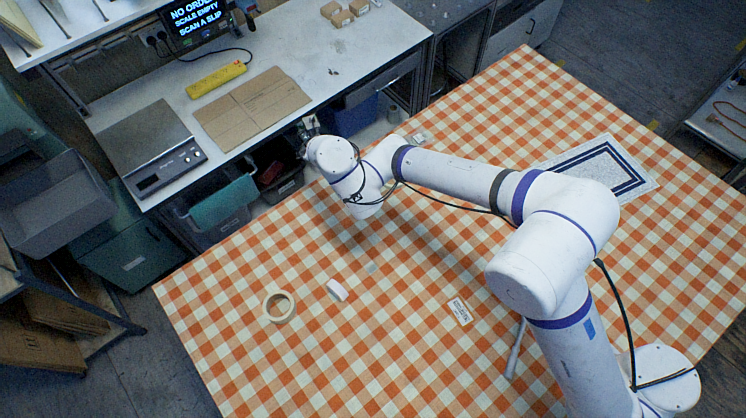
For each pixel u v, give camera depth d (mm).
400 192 1638
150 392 2118
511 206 864
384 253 1516
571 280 716
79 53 1667
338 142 1077
